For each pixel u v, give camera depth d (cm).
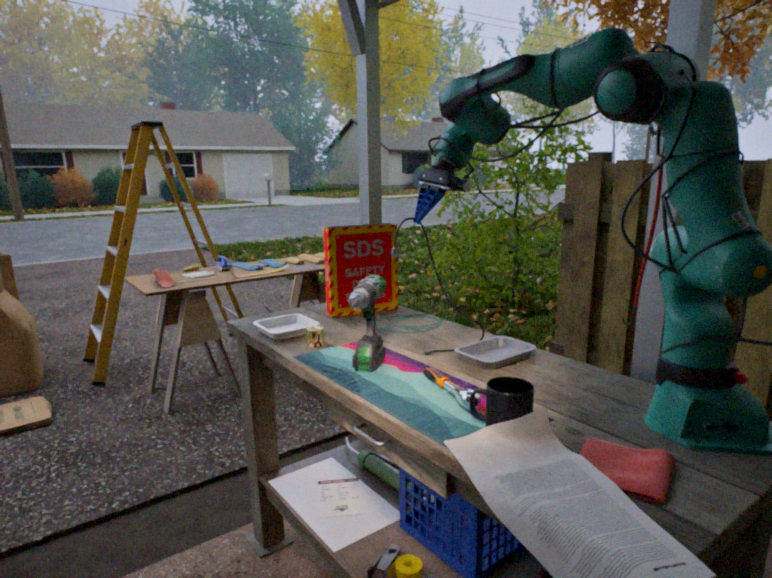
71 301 582.7
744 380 93.8
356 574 139.3
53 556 197.0
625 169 251.8
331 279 180.6
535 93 106.2
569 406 112.5
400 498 154.7
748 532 101.9
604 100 89.9
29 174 2176.4
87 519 213.9
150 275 329.3
